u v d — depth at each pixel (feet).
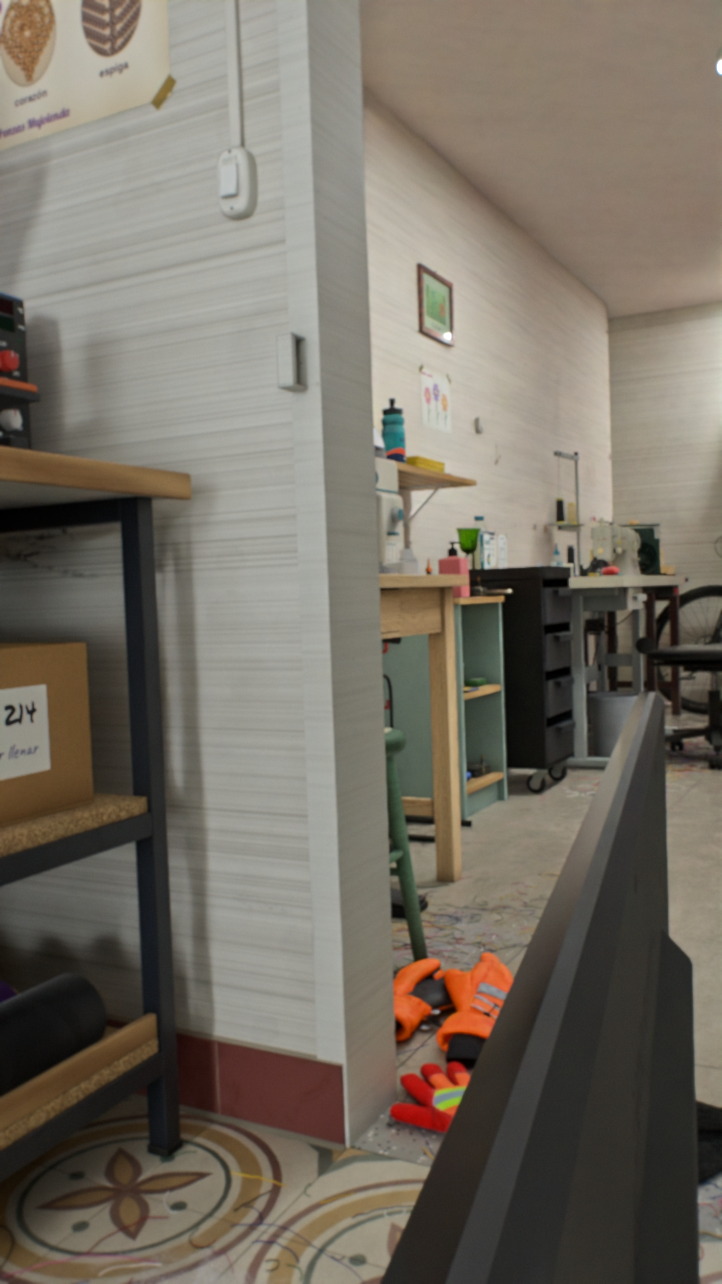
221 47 4.450
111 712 4.942
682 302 20.088
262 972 4.621
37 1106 3.797
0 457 3.484
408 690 10.899
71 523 4.475
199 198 4.546
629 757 2.124
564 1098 0.735
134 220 4.716
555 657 12.153
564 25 10.085
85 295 4.873
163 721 4.800
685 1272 1.381
